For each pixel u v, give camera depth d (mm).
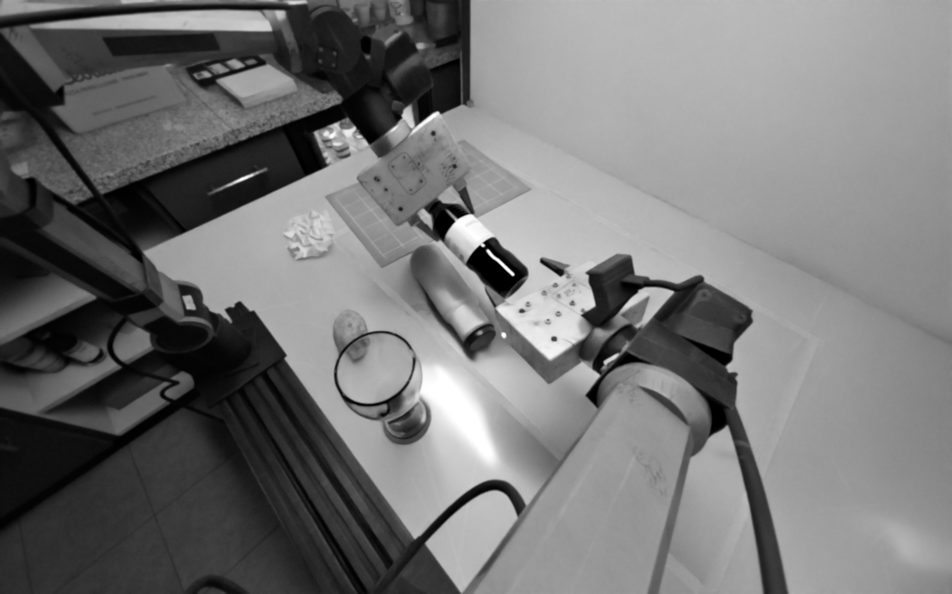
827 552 432
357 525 418
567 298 337
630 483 120
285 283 674
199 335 435
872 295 651
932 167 508
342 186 858
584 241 754
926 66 461
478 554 426
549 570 89
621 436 138
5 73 211
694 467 488
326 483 444
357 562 397
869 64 494
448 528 442
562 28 771
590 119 850
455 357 584
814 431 519
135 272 366
